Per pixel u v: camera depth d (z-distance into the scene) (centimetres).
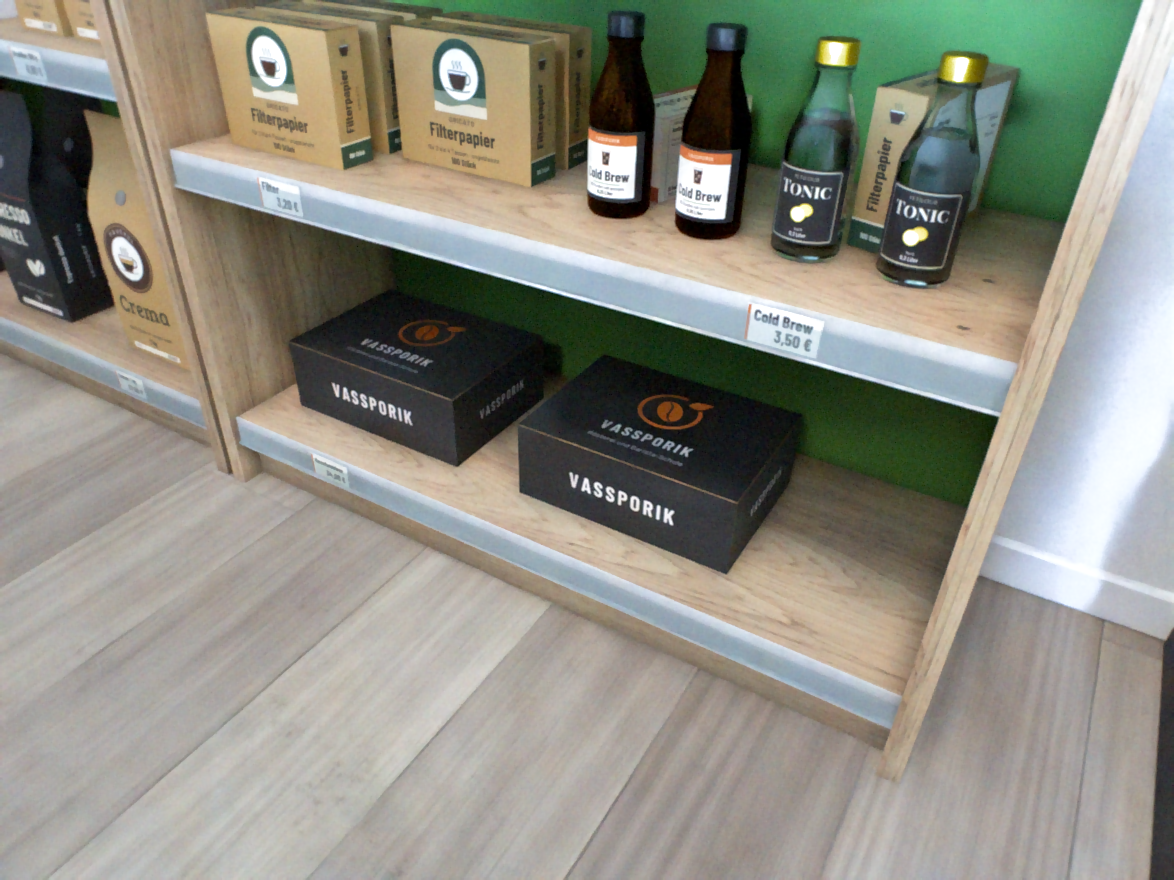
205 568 103.1
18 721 84.8
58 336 128.5
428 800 79.0
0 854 73.7
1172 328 82.8
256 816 77.2
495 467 104.4
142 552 105.1
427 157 90.0
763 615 85.4
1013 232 78.5
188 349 108.0
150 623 95.7
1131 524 93.9
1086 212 50.7
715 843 76.3
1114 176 49.1
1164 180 77.4
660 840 76.4
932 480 100.9
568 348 119.6
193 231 98.1
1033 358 56.3
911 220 64.9
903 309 64.6
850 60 63.5
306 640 94.3
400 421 105.4
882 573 90.8
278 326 113.4
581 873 73.8
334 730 84.9
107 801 78.0
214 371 107.4
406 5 94.0
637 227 77.0
